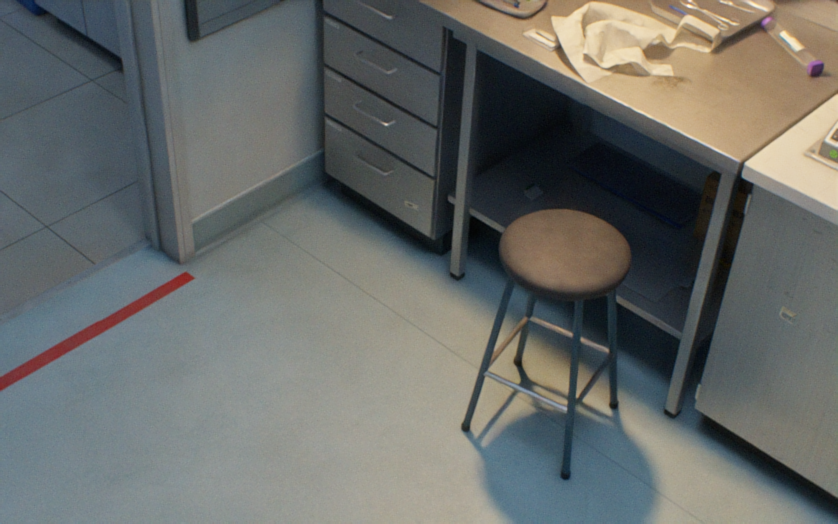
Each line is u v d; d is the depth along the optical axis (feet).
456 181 12.630
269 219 13.537
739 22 11.019
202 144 12.358
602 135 13.557
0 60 15.671
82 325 12.184
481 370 10.899
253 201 13.345
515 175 12.780
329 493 10.755
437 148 12.106
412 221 12.872
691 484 11.004
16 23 16.351
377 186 13.017
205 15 11.481
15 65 15.602
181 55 11.588
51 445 11.037
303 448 11.121
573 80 10.290
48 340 12.011
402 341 12.198
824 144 9.455
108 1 14.808
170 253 12.960
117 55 15.254
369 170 12.986
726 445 11.365
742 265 10.059
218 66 12.009
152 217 12.777
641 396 11.778
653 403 11.717
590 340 11.264
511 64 10.917
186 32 11.499
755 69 10.491
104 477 10.791
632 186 12.655
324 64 13.148
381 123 12.273
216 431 11.230
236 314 12.389
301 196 13.860
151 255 13.007
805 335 9.944
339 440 11.208
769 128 9.837
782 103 10.115
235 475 10.862
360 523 10.530
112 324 12.209
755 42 10.823
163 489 10.718
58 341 12.006
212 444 11.114
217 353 11.969
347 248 13.225
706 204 11.835
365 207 13.747
